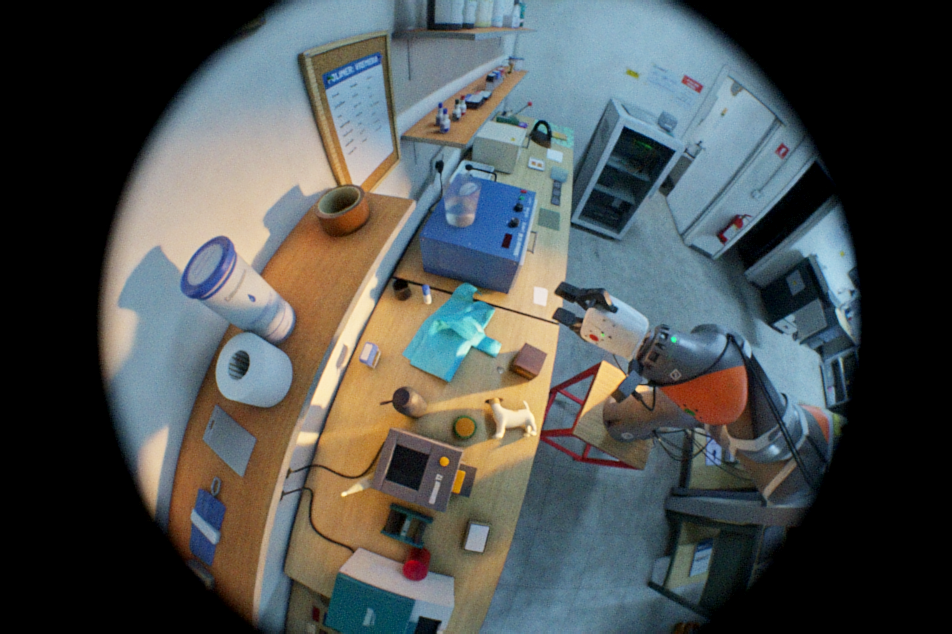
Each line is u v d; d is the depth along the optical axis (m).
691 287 2.349
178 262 0.198
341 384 0.771
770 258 2.171
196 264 0.179
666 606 0.962
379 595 0.375
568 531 1.317
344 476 0.643
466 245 0.793
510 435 0.758
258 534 0.197
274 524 0.464
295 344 0.319
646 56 1.138
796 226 3.076
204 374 0.274
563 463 1.523
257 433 0.258
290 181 0.358
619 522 1.342
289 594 0.475
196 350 0.255
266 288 0.264
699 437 1.445
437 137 0.657
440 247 0.822
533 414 0.793
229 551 0.170
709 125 2.240
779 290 2.152
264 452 0.249
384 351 0.836
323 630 0.418
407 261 1.001
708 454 1.377
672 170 3.328
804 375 2.046
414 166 0.837
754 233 3.376
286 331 0.313
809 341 2.312
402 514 0.604
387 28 0.344
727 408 0.260
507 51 1.319
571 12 1.025
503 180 1.300
